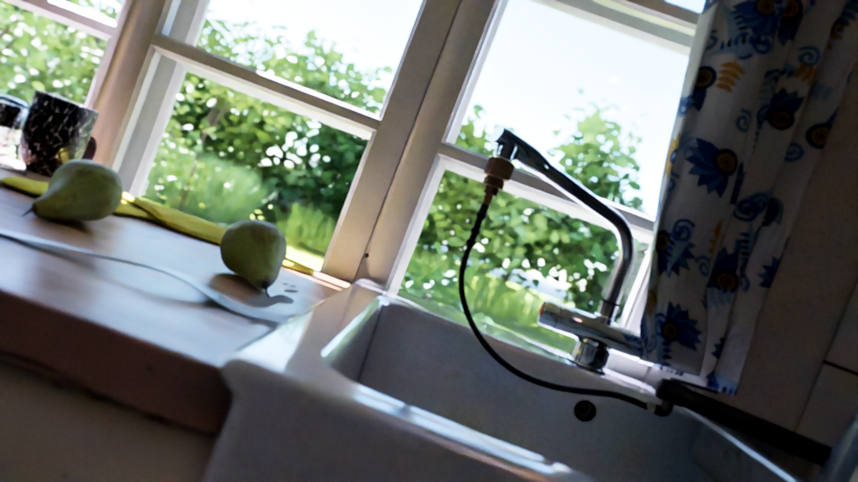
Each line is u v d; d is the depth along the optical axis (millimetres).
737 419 728
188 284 555
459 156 984
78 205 620
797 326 1014
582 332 885
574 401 833
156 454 383
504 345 837
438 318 840
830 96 918
